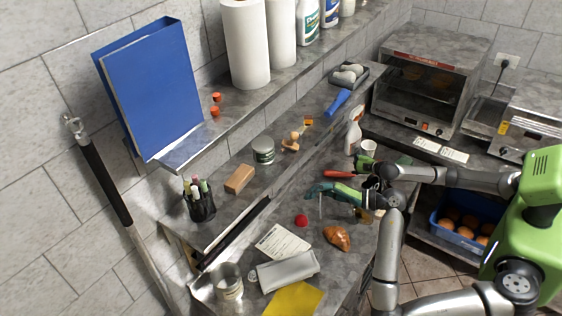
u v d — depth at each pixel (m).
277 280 1.417
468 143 1.998
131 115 0.764
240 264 1.542
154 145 0.846
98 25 0.767
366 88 1.597
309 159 1.868
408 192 1.774
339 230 1.571
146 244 1.147
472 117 1.941
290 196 1.793
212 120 0.954
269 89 1.044
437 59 1.780
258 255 1.569
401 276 2.445
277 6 0.989
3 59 0.657
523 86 1.811
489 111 1.960
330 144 1.993
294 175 1.794
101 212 0.960
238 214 1.142
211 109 0.958
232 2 0.907
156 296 1.292
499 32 2.064
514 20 1.989
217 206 1.168
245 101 1.007
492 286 1.020
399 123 2.147
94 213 0.943
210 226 1.114
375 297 1.051
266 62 1.022
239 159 1.317
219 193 1.207
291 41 1.078
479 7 2.050
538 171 0.993
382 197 1.043
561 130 1.635
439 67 1.784
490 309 0.995
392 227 1.036
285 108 1.507
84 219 0.925
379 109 2.141
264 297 1.434
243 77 1.020
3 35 0.644
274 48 1.072
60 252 0.906
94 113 0.836
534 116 1.671
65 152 0.816
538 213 1.064
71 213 0.888
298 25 1.169
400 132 2.090
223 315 1.391
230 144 1.299
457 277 2.420
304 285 1.457
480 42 1.878
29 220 0.811
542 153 1.039
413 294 2.353
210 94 1.040
